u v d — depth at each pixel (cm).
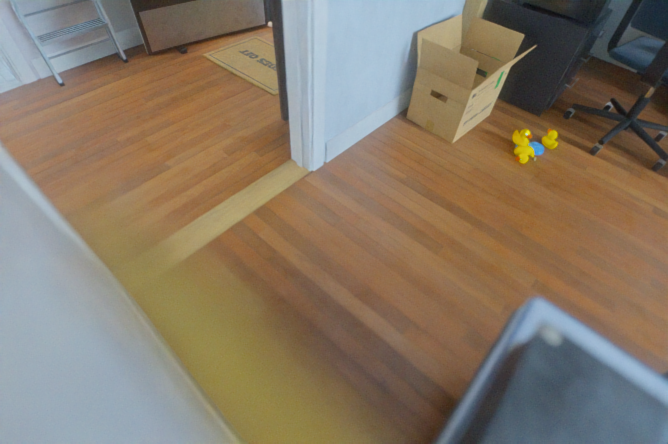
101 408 19.1
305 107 131.8
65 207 135.0
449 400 97.5
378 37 138.8
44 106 178.7
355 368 102.1
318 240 131.5
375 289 119.4
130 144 161.6
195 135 168.2
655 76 141.4
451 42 176.6
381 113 174.5
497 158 169.3
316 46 113.2
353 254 128.3
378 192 149.6
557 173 164.8
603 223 145.3
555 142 172.3
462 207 146.6
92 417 17.1
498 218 143.7
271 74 208.0
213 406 6.8
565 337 58.7
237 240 129.5
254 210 139.4
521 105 199.7
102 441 16.0
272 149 164.2
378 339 108.1
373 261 126.8
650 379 67.9
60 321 24.0
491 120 190.8
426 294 119.2
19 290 20.6
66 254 50.5
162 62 213.9
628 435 49.0
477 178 159.0
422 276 123.8
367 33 131.9
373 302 116.2
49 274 31.2
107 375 25.1
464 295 119.6
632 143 185.9
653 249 137.5
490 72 180.4
